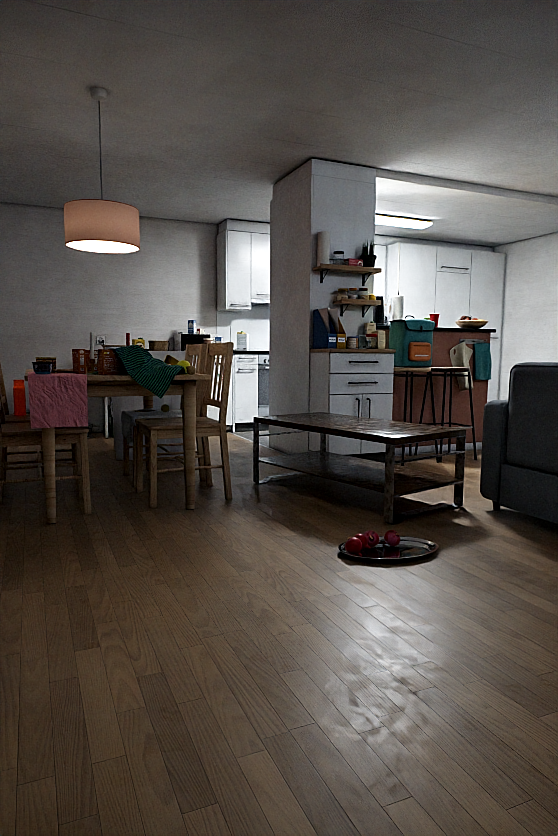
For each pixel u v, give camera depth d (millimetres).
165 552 2451
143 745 1237
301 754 1213
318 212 4383
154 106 3466
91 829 1017
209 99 3366
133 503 3259
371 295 4552
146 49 2821
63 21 2589
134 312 6293
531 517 3032
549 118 3597
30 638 1700
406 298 6988
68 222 3208
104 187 5148
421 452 5044
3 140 4035
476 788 1121
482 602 1974
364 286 4614
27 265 5823
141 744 1240
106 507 3169
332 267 4327
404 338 4422
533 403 2827
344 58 2893
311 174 4333
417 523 2907
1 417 3165
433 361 4996
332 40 2729
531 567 2307
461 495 3236
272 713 1351
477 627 1790
